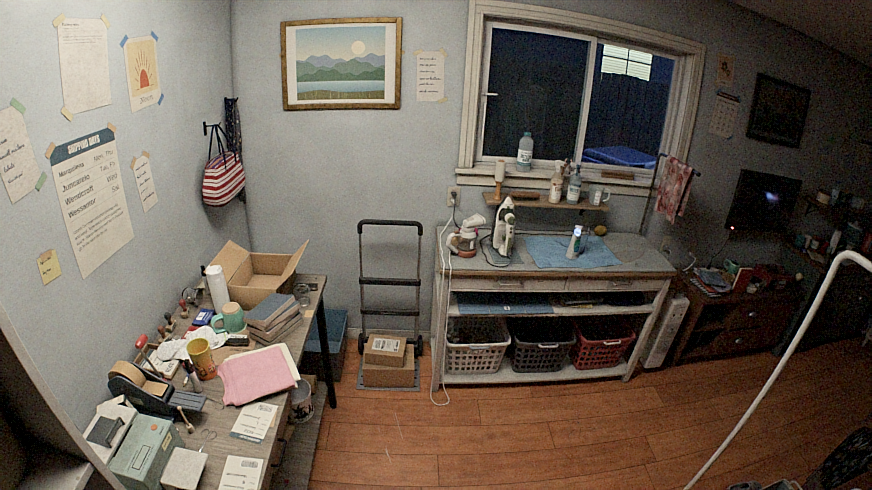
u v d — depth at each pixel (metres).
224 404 1.057
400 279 2.250
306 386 1.844
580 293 2.116
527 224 2.311
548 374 2.295
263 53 1.837
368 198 2.220
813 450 1.557
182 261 1.526
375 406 2.148
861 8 0.931
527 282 1.935
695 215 2.301
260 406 1.072
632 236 2.270
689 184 1.809
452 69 1.913
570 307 2.076
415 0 1.749
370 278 2.244
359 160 2.120
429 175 2.168
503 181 2.072
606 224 2.320
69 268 0.846
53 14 0.653
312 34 1.799
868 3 0.859
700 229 2.350
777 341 2.352
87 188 0.915
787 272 2.198
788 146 2.061
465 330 2.408
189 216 1.578
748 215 2.178
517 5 1.745
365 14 1.775
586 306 2.066
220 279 1.349
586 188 2.199
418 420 2.074
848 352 2.296
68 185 0.830
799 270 2.230
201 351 1.155
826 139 2.017
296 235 2.314
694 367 2.392
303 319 1.467
